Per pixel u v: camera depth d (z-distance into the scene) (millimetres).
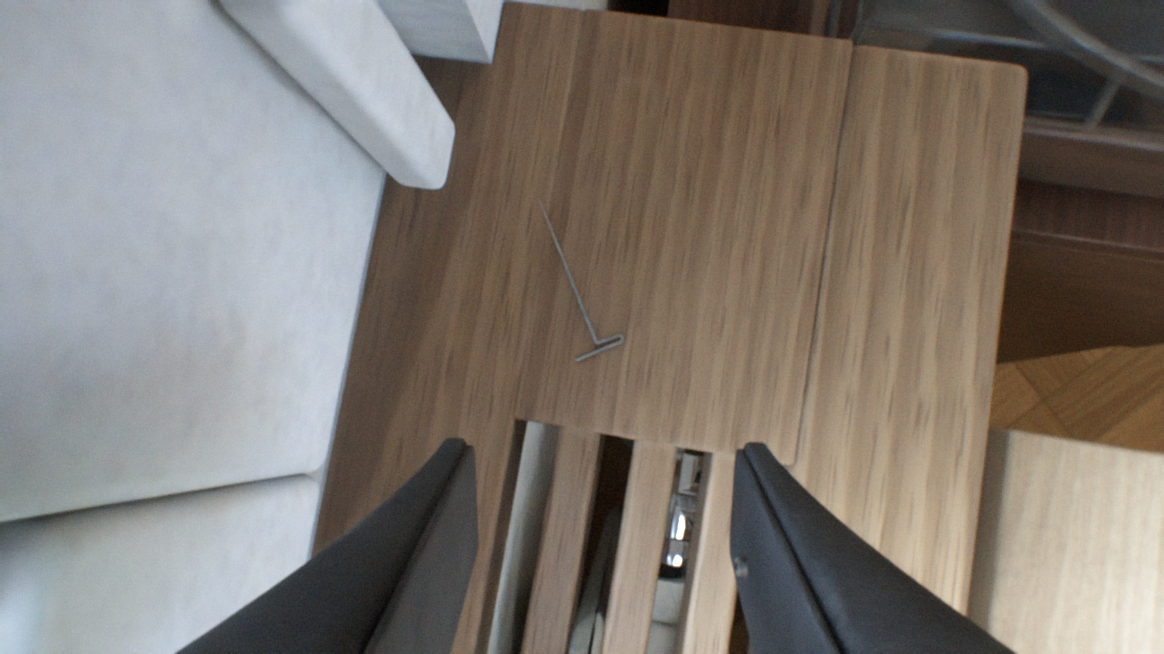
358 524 85
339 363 150
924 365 200
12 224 70
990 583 346
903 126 207
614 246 210
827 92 210
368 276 213
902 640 64
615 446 1094
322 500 207
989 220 203
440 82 218
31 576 81
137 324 89
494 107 216
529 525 494
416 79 133
